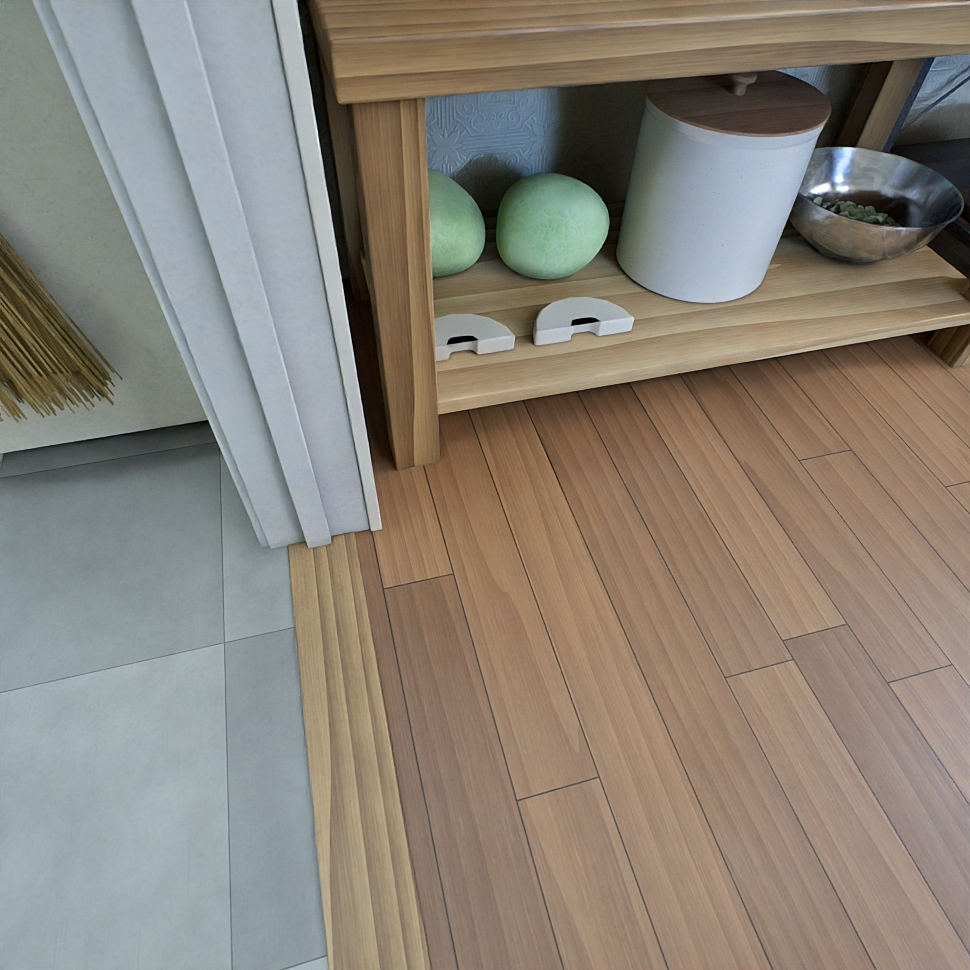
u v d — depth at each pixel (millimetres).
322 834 597
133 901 564
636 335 917
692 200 861
